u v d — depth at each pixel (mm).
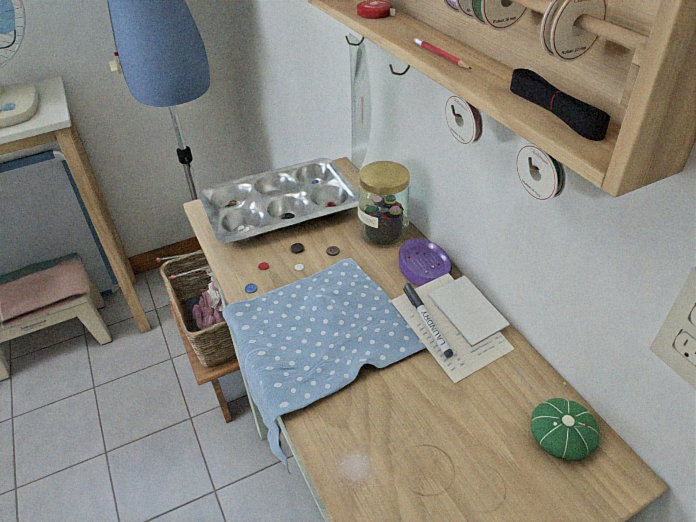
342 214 962
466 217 782
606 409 635
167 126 1767
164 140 1791
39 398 1630
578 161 440
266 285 831
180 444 1506
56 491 1404
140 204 1891
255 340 738
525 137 489
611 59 465
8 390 1654
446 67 586
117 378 1685
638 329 549
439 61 600
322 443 628
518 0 475
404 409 659
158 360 1734
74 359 1744
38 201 1676
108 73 1582
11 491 1403
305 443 629
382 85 880
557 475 588
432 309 757
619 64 459
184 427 1547
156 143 1784
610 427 630
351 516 562
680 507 569
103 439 1523
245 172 2013
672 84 363
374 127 959
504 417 646
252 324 759
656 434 571
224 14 1635
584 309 615
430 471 598
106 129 1679
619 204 520
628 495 567
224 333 1421
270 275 848
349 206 932
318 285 817
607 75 475
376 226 858
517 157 547
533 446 616
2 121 1258
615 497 566
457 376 691
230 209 936
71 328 1848
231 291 823
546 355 712
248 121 1814
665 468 573
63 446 1505
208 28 1639
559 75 526
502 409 655
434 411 656
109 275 1927
